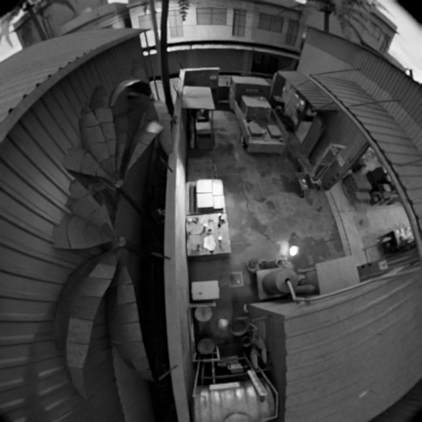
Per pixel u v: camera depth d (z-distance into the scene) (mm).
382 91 1901
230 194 5448
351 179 5173
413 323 1045
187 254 4010
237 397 1656
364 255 4430
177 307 2258
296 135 6877
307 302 2299
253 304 3847
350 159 3951
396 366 821
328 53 3013
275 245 4726
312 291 3016
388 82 1582
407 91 1181
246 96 5917
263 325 2379
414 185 1301
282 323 2035
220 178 5719
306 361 1399
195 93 5005
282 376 1710
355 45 1835
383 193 4513
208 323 3878
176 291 2356
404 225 4838
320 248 4635
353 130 3482
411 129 1530
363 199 4974
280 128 5687
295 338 1576
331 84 2613
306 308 2058
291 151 6366
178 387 1696
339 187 5634
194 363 3174
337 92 2429
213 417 1364
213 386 1974
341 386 1070
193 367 2917
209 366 3356
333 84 2600
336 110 3843
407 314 1176
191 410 1539
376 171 4645
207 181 4673
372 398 713
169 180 3176
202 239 4162
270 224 5003
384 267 2782
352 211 5174
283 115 7181
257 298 4124
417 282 1314
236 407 1485
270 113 6250
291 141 6656
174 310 2236
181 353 1974
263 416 1314
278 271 3278
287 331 1633
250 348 3547
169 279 2429
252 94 5944
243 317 3924
